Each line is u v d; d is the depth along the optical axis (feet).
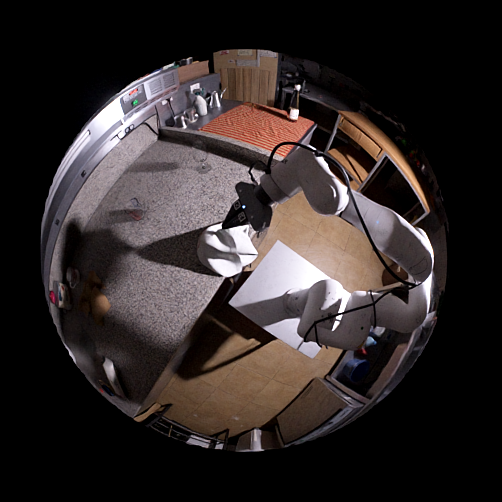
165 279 1.895
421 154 2.730
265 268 2.401
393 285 3.341
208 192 2.227
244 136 2.595
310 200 0.936
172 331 1.719
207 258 1.775
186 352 3.141
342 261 4.839
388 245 0.737
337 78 6.108
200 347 4.150
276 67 2.996
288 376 3.859
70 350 1.197
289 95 7.151
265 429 3.025
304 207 5.359
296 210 5.322
